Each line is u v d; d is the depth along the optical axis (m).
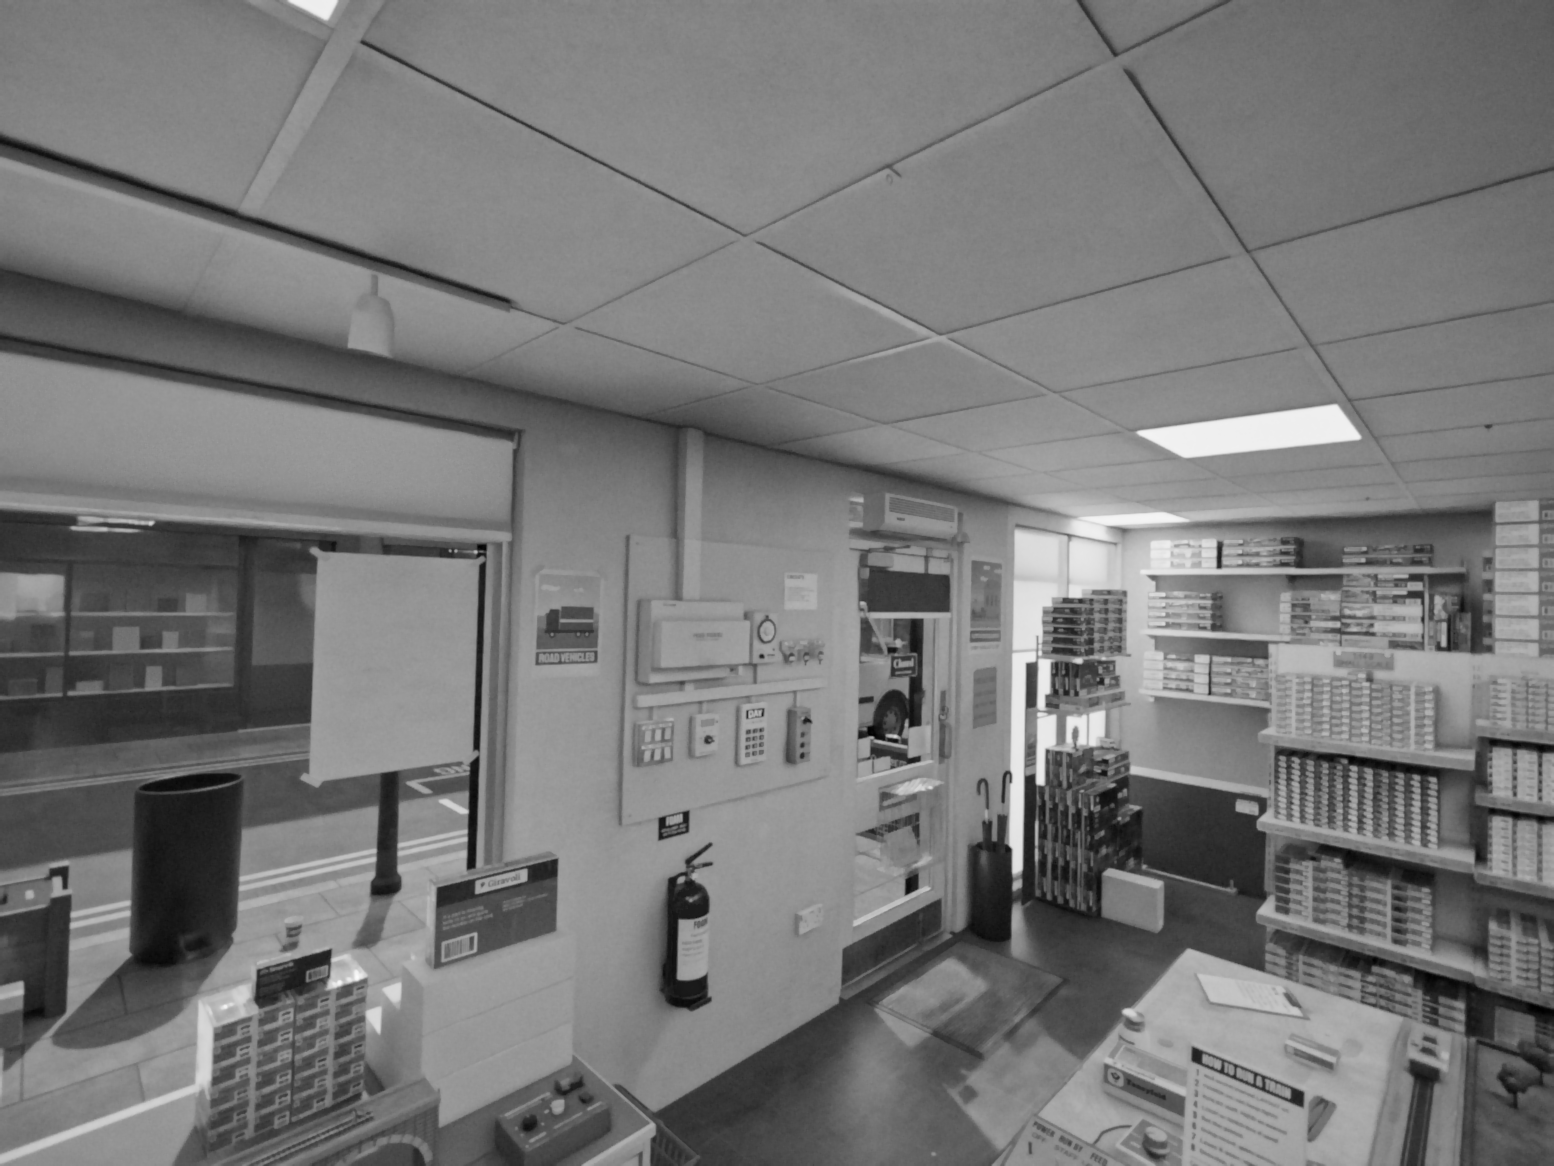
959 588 4.042
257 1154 1.298
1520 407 2.112
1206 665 5.054
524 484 2.204
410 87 0.875
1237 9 0.728
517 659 2.197
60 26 0.790
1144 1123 1.302
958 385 2.029
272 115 0.933
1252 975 1.938
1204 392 2.041
